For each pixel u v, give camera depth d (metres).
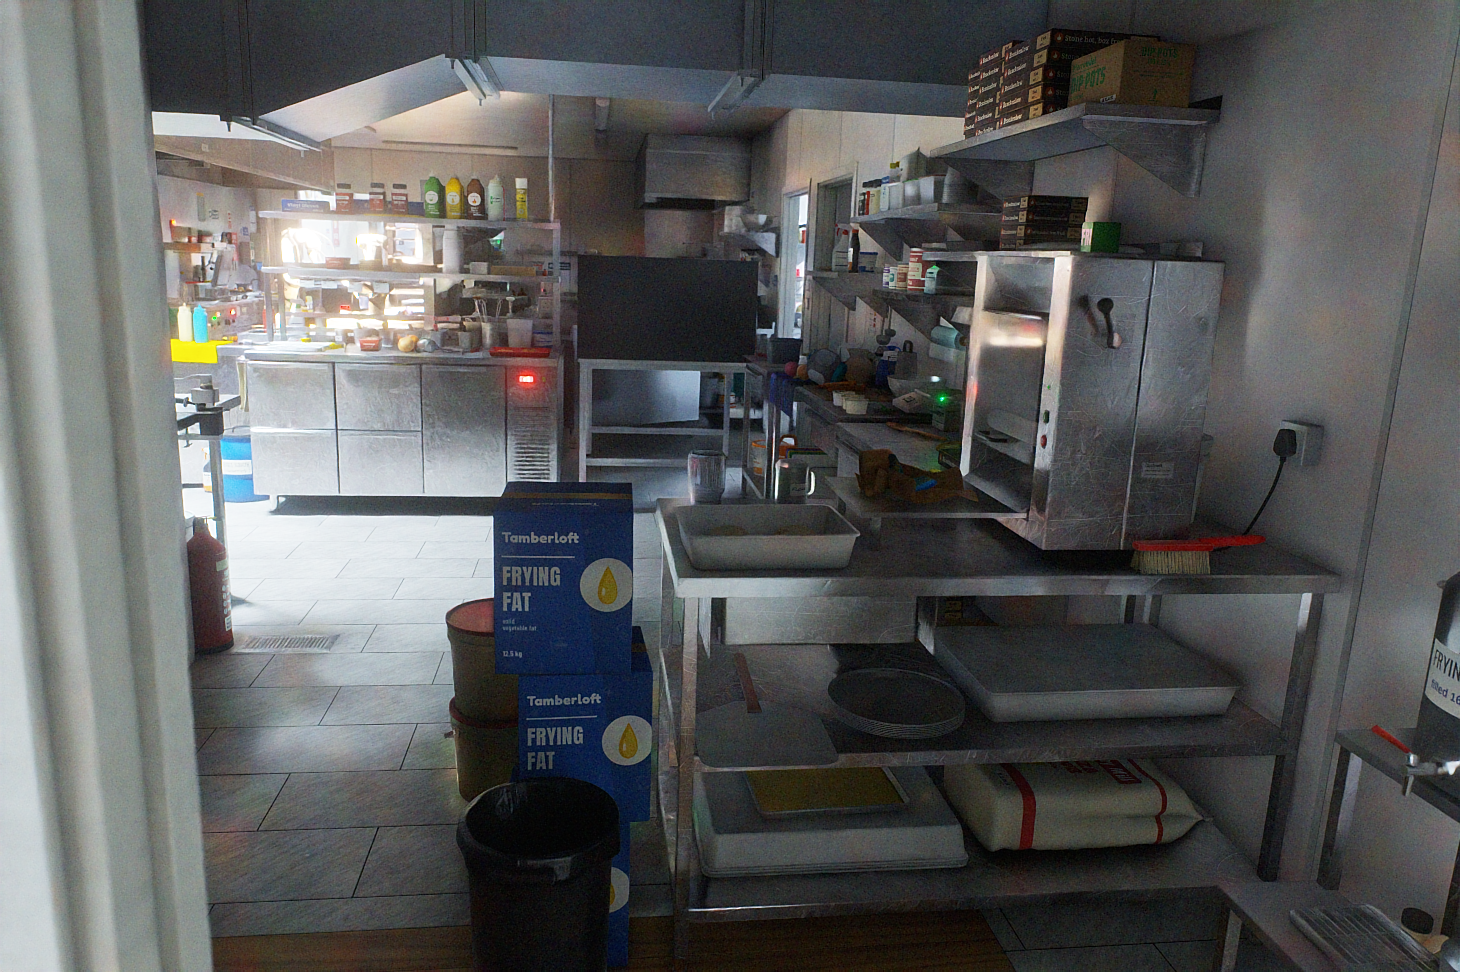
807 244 7.476
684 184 10.164
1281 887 1.733
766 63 3.468
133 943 0.558
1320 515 2.204
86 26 0.486
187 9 3.215
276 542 5.106
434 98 3.988
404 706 3.337
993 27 3.539
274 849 2.524
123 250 0.512
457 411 5.584
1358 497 2.096
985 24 3.534
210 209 11.113
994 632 2.552
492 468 5.675
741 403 9.199
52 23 0.466
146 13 3.202
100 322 0.514
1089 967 2.207
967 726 2.205
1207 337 2.028
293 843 2.553
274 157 9.395
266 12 3.246
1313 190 2.234
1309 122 2.249
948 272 3.715
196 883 0.615
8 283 0.462
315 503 5.901
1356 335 2.105
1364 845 2.071
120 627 0.539
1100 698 2.240
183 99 3.269
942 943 2.267
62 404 0.478
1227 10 2.544
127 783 0.549
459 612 2.774
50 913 0.515
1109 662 2.384
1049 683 2.249
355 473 5.586
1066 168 3.403
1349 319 2.125
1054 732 2.192
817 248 7.204
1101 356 2.008
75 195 0.488
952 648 2.434
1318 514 2.210
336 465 5.564
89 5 0.484
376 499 6.047
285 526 5.399
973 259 3.254
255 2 3.236
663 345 6.232
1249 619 2.439
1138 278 1.984
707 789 2.394
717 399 8.900
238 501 5.841
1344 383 2.137
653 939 2.244
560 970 1.732
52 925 0.517
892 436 3.586
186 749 0.629
